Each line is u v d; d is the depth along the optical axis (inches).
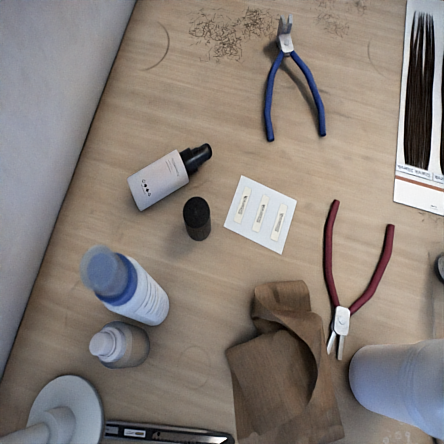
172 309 13.97
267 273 14.36
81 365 13.38
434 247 14.62
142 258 14.57
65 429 11.48
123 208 15.20
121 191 15.43
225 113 16.52
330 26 17.98
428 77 16.98
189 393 13.09
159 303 11.87
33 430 10.19
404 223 14.93
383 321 13.78
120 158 15.89
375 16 18.16
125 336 11.02
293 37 17.78
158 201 15.28
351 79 17.03
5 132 11.20
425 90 16.69
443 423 7.71
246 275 14.34
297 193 15.34
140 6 18.45
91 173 15.69
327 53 17.48
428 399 7.94
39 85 12.39
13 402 13.02
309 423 11.83
